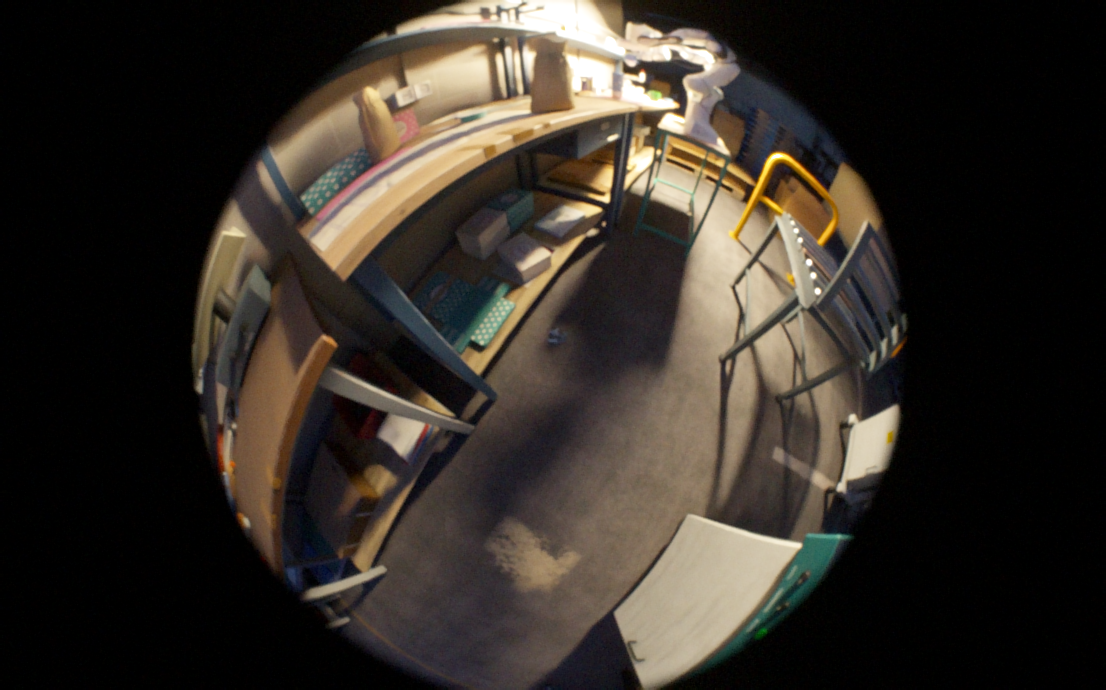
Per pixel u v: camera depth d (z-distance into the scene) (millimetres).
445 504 834
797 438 799
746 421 903
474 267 1110
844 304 376
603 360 1079
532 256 1010
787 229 610
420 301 1020
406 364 1112
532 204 1196
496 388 1047
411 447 708
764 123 1039
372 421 733
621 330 1137
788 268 1352
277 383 180
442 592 613
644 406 984
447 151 292
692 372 1032
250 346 198
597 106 479
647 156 1740
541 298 1229
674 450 894
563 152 594
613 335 1128
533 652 419
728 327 1121
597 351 1098
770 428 864
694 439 904
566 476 884
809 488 621
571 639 477
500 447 942
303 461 658
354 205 252
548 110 395
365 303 871
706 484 809
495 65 511
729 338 1093
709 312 1164
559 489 863
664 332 1123
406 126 414
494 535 779
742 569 236
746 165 2012
